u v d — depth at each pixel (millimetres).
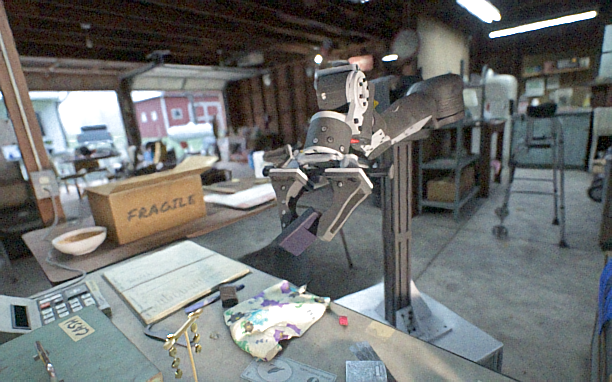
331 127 359
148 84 7929
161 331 643
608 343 856
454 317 1005
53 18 3810
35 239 1314
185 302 733
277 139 8686
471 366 501
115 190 1084
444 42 3401
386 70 6629
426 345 552
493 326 1597
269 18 4849
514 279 1991
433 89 640
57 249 1176
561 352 1401
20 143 1391
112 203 1129
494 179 4292
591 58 4524
